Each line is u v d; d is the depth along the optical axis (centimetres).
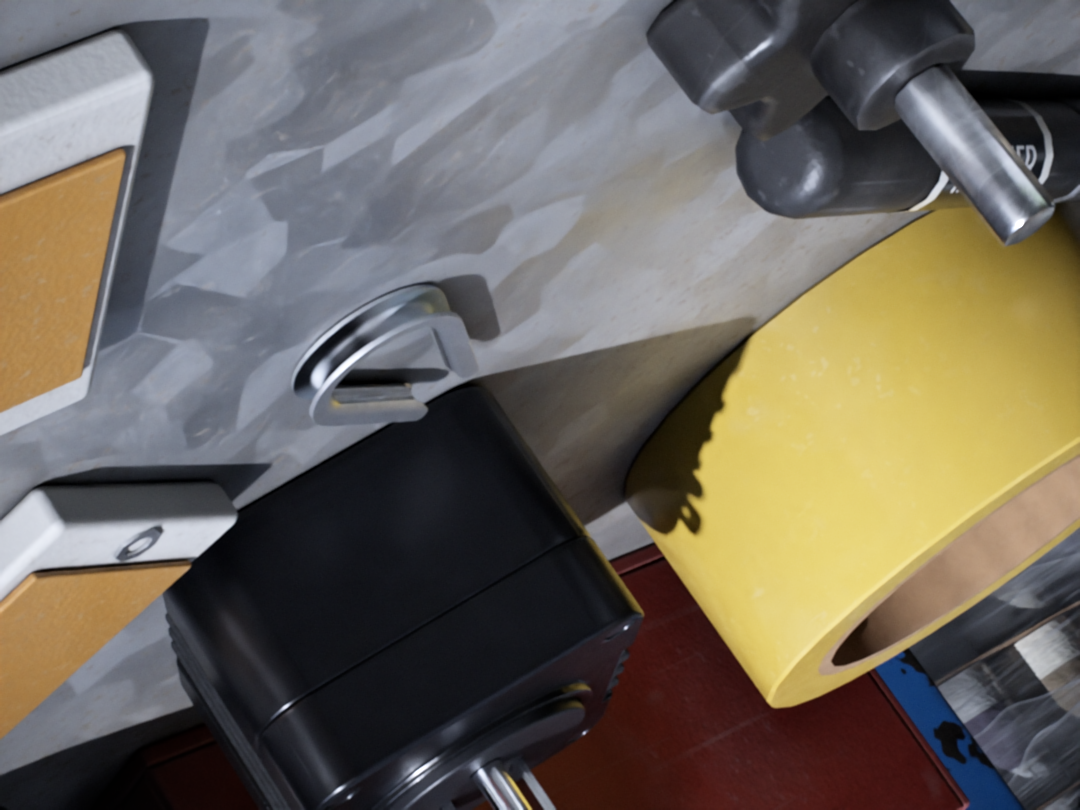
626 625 35.2
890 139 34.0
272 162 26.3
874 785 50.5
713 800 48.0
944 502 41.1
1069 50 39.6
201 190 25.9
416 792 35.5
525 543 34.9
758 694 50.4
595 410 41.0
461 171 29.4
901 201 35.1
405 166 28.4
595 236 34.0
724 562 43.9
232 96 24.5
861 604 42.1
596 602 34.7
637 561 50.9
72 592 31.2
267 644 34.0
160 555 32.4
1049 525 49.3
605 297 36.4
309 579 34.4
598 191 32.6
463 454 35.3
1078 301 42.6
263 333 30.1
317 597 34.3
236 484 34.0
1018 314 42.0
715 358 42.6
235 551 34.5
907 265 42.2
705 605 45.6
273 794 36.6
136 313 27.5
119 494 31.0
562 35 27.9
